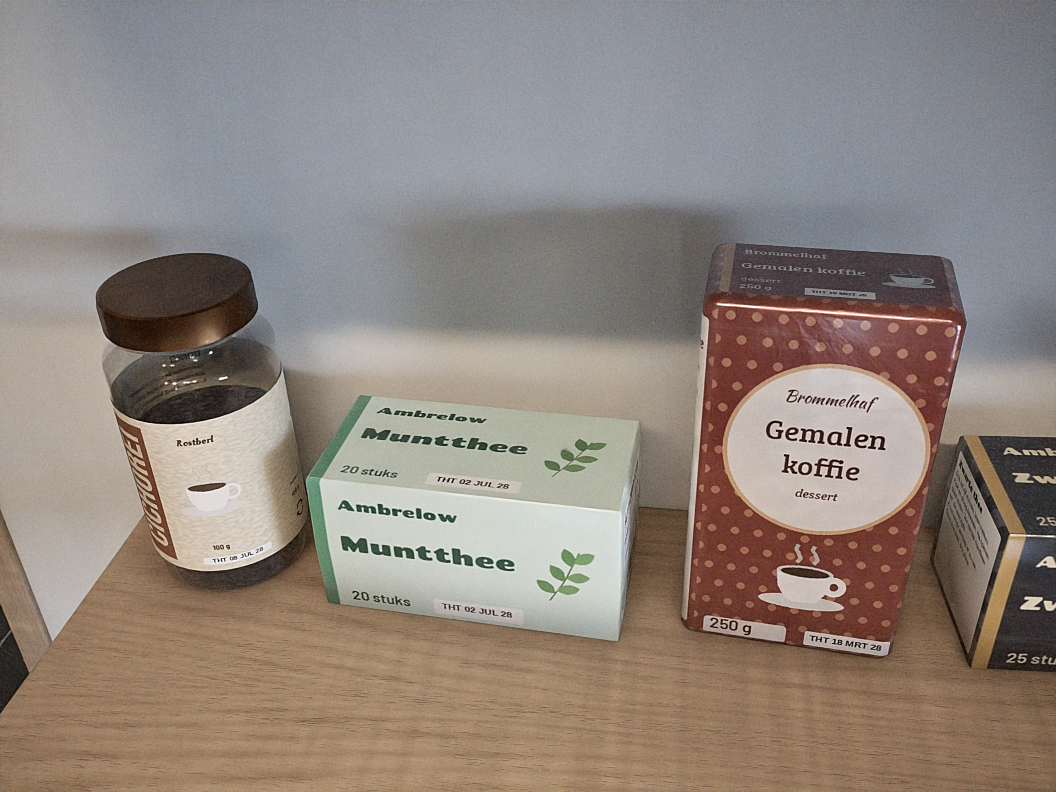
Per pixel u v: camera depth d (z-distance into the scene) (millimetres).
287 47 414
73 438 545
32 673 431
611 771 381
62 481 564
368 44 408
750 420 372
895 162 403
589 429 443
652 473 502
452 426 449
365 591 449
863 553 392
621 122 410
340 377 498
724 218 425
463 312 468
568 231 439
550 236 441
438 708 408
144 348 398
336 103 423
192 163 448
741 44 387
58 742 401
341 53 412
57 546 592
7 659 2282
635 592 459
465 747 392
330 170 440
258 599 463
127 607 462
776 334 351
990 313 431
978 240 415
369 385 498
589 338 466
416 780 381
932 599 450
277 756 392
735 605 421
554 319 463
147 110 438
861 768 380
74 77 434
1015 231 411
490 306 464
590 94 406
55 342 512
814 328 346
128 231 471
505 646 434
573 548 410
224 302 402
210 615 456
